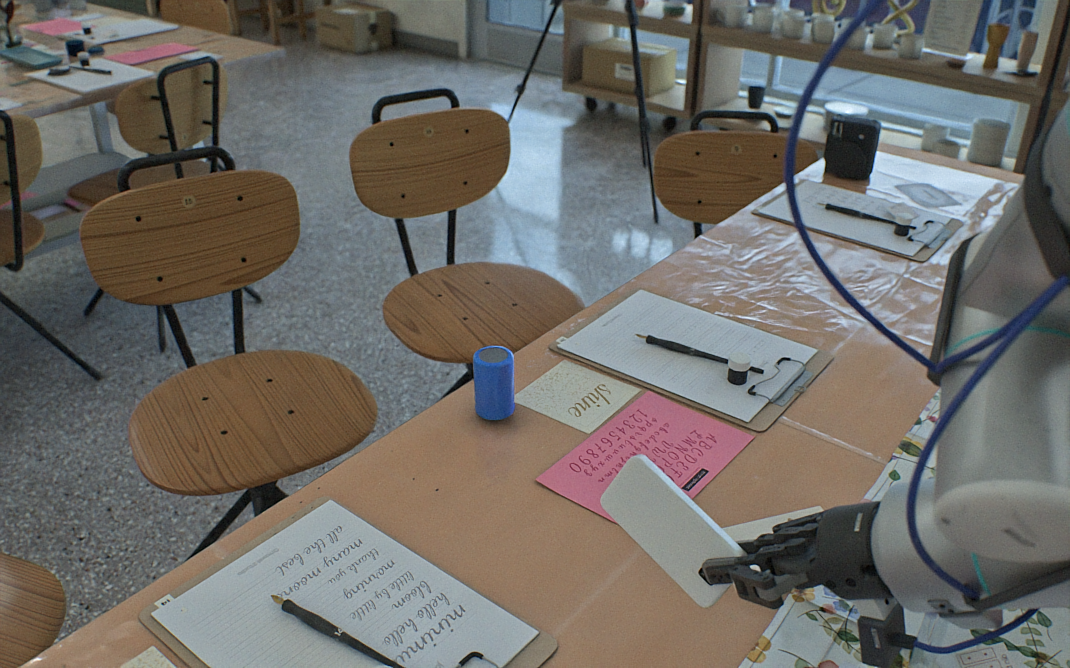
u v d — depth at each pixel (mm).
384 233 3572
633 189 4006
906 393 1283
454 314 1994
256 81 5396
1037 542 559
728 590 961
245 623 903
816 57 4026
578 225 3666
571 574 978
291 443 1589
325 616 913
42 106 2375
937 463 592
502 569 982
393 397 2619
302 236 3538
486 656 875
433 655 875
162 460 1536
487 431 1192
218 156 1711
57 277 3221
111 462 2345
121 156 3505
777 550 773
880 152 2153
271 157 4286
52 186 3237
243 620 906
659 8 4610
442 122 2044
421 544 1012
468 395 1261
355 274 3270
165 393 1707
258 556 983
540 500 1078
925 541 658
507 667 868
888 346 1392
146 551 2074
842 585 725
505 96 5183
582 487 1097
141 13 7051
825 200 1872
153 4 6919
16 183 2245
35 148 2316
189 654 871
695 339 1387
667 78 4796
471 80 5459
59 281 3195
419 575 964
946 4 3870
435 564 982
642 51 4712
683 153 2190
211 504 2216
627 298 1495
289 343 2861
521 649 884
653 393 1266
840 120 1961
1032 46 3682
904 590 677
